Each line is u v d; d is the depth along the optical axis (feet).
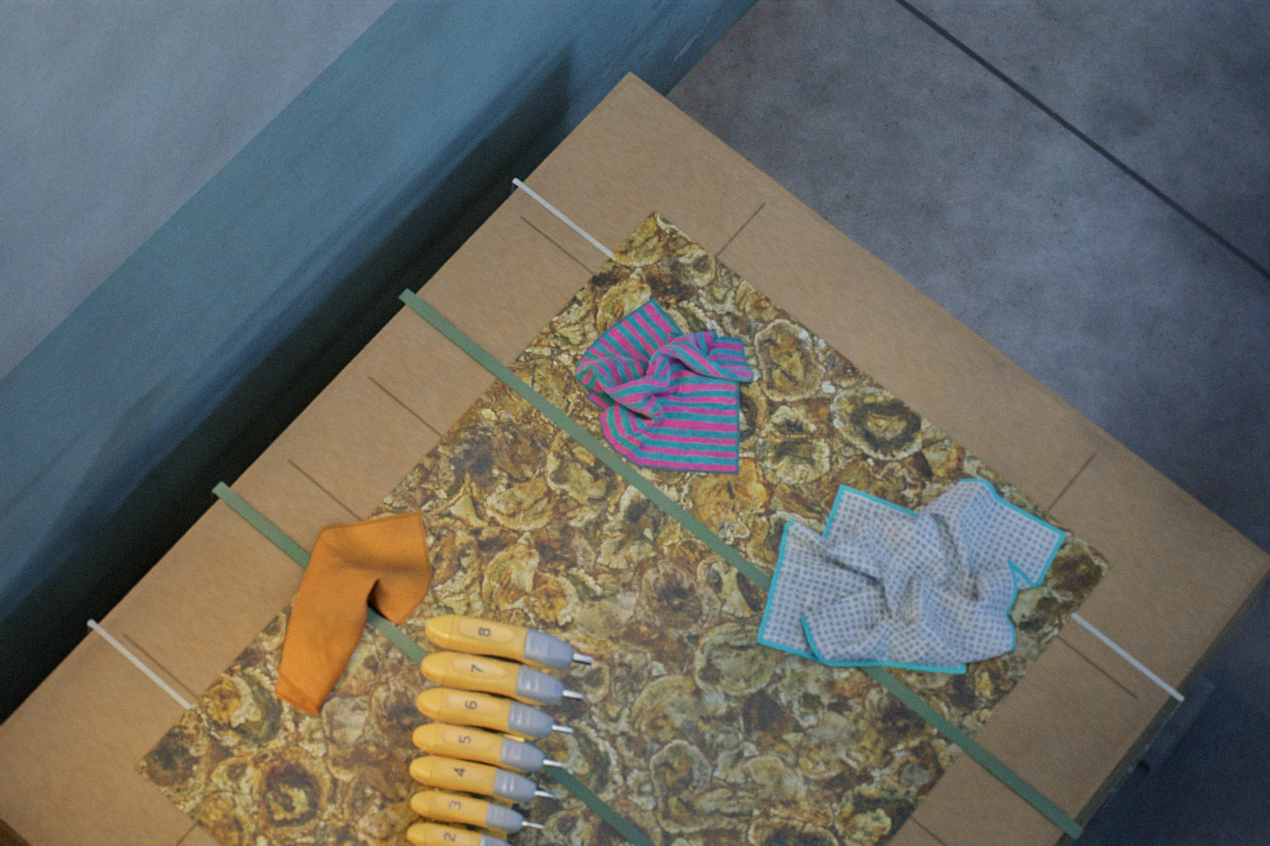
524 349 13.149
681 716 12.474
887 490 12.931
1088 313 15.297
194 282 12.126
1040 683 12.595
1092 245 15.461
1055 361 15.178
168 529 13.786
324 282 13.359
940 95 15.800
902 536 12.706
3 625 12.862
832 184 15.555
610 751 12.401
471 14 12.711
